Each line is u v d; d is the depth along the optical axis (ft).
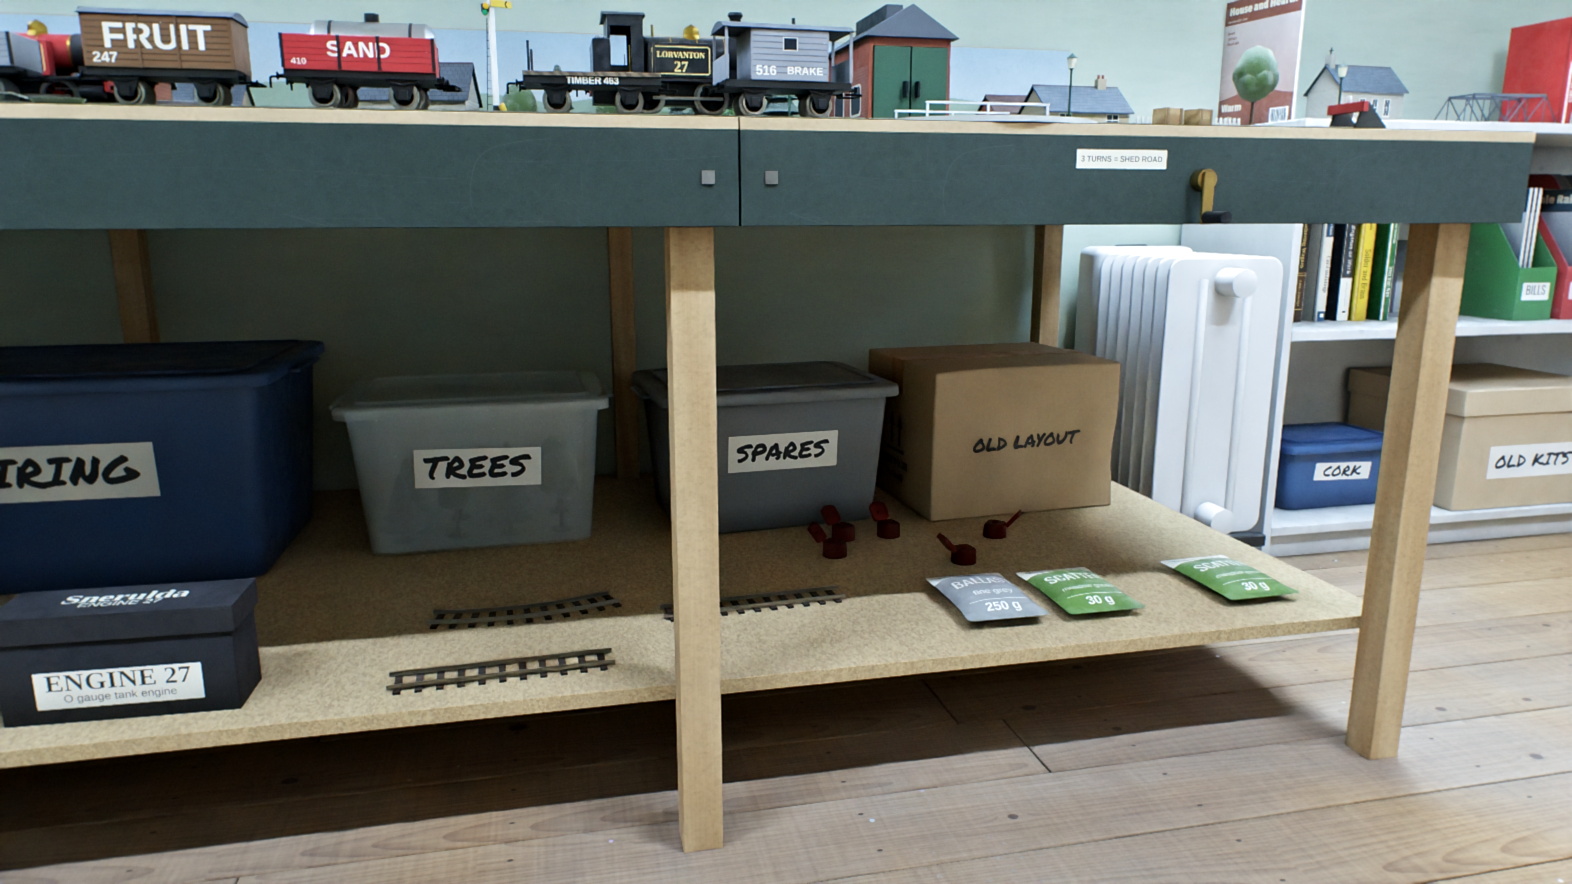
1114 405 5.935
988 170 3.340
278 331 6.364
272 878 3.613
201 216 2.867
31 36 3.333
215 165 2.848
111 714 3.522
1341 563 6.825
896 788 4.171
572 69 6.350
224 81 3.205
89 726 3.481
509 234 6.545
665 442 5.554
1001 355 6.133
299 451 5.476
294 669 3.913
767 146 3.169
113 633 3.456
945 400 5.624
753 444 5.441
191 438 4.636
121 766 4.344
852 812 4.005
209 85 3.127
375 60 2.931
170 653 3.517
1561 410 7.196
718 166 3.149
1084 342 7.245
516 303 6.641
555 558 5.162
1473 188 3.758
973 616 4.263
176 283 6.184
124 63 3.050
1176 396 6.381
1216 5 7.273
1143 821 3.943
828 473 5.626
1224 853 3.746
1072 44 7.100
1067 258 7.419
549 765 4.348
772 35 3.144
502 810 4.021
